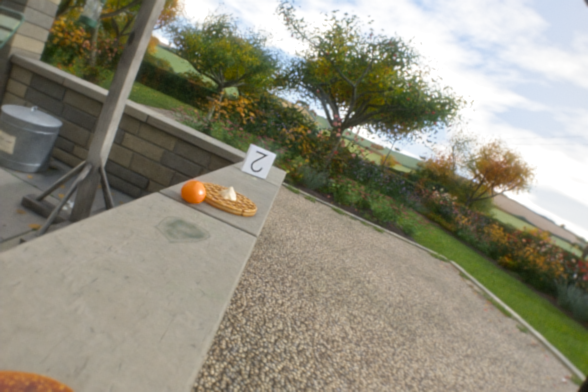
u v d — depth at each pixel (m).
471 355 1.647
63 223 1.259
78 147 1.953
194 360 0.288
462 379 1.348
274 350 1.043
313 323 1.317
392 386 1.106
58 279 0.301
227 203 0.772
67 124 1.931
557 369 1.933
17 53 1.889
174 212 0.612
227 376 0.846
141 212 0.545
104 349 0.252
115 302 0.312
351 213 4.648
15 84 1.904
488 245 7.548
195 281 0.419
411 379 1.198
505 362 1.731
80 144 1.949
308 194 4.496
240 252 0.570
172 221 0.568
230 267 0.500
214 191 0.822
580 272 5.111
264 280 1.496
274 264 1.724
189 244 0.513
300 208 3.460
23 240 1.036
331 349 1.187
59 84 1.888
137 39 1.156
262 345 1.041
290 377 0.948
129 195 1.989
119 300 0.318
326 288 1.722
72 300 0.285
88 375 0.221
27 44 1.938
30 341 0.220
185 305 0.362
